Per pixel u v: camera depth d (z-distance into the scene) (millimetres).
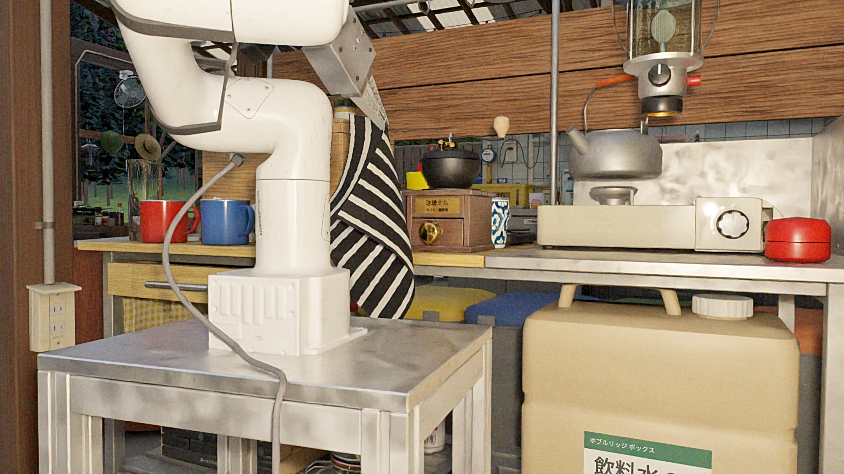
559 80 1355
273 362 545
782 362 676
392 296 830
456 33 1460
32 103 1129
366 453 463
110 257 1137
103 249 1101
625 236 888
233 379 501
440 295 1773
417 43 1506
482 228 891
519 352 1564
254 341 583
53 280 1153
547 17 1363
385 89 1559
